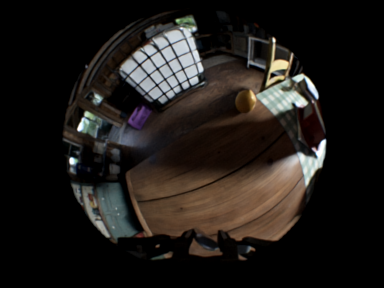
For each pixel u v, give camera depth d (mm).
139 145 1431
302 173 75
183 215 171
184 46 569
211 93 1212
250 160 167
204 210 162
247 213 120
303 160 84
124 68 493
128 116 2173
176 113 1317
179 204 188
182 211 177
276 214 76
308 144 72
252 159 170
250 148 175
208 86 1292
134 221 711
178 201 192
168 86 1065
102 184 634
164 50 543
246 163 174
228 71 1286
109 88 1683
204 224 144
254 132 182
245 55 1168
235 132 201
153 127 1421
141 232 640
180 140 250
